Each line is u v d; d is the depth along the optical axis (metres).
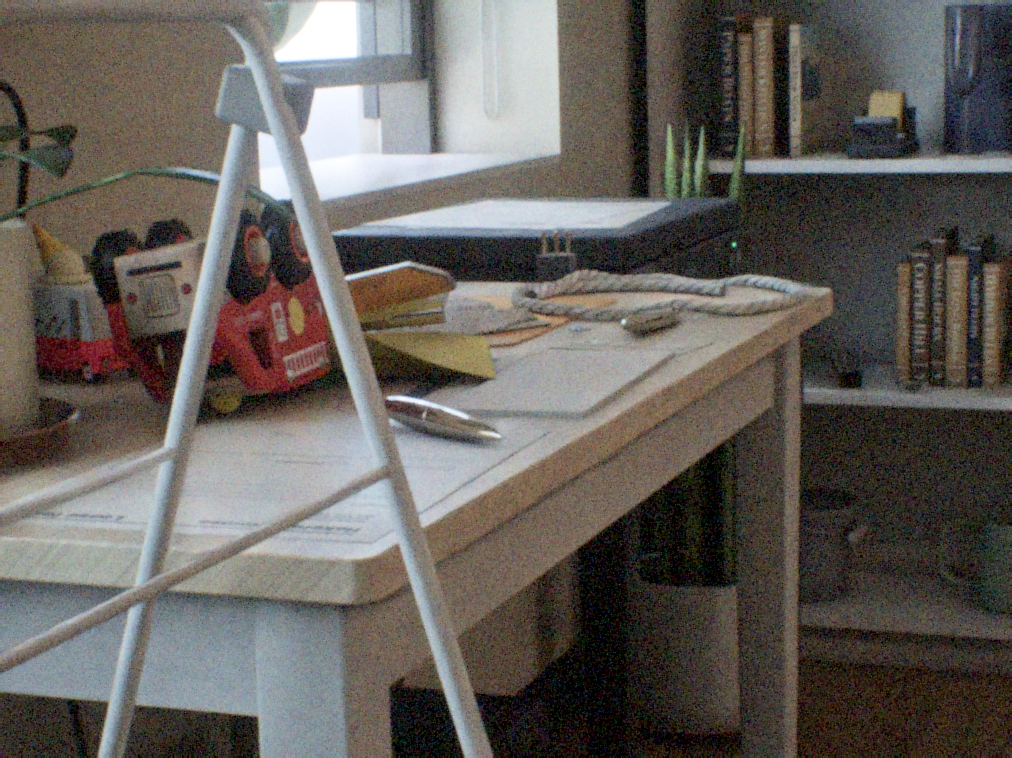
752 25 3.343
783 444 1.848
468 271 2.038
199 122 1.998
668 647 2.946
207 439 1.259
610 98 3.158
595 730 2.089
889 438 3.485
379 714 1.041
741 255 2.361
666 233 2.091
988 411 3.422
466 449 1.207
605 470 1.406
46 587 1.071
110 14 0.774
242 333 1.295
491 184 2.713
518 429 1.266
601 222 2.111
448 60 2.989
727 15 3.249
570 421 1.286
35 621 1.077
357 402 0.896
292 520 0.809
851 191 3.441
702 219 2.212
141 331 1.288
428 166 2.747
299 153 0.888
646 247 2.029
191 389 0.941
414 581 0.900
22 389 1.220
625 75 3.223
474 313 1.668
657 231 2.063
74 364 1.478
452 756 1.751
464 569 1.174
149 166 1.915
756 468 1.860
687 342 1.584
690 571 2.980
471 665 2.701
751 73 3.253
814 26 3.307
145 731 1.940
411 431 1.266
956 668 3.234
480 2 2.946
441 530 1.042
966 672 3.227
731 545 3.043
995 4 3.225
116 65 1.857
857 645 3.282
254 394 1.354
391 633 1.082
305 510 0.821
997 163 3.069
